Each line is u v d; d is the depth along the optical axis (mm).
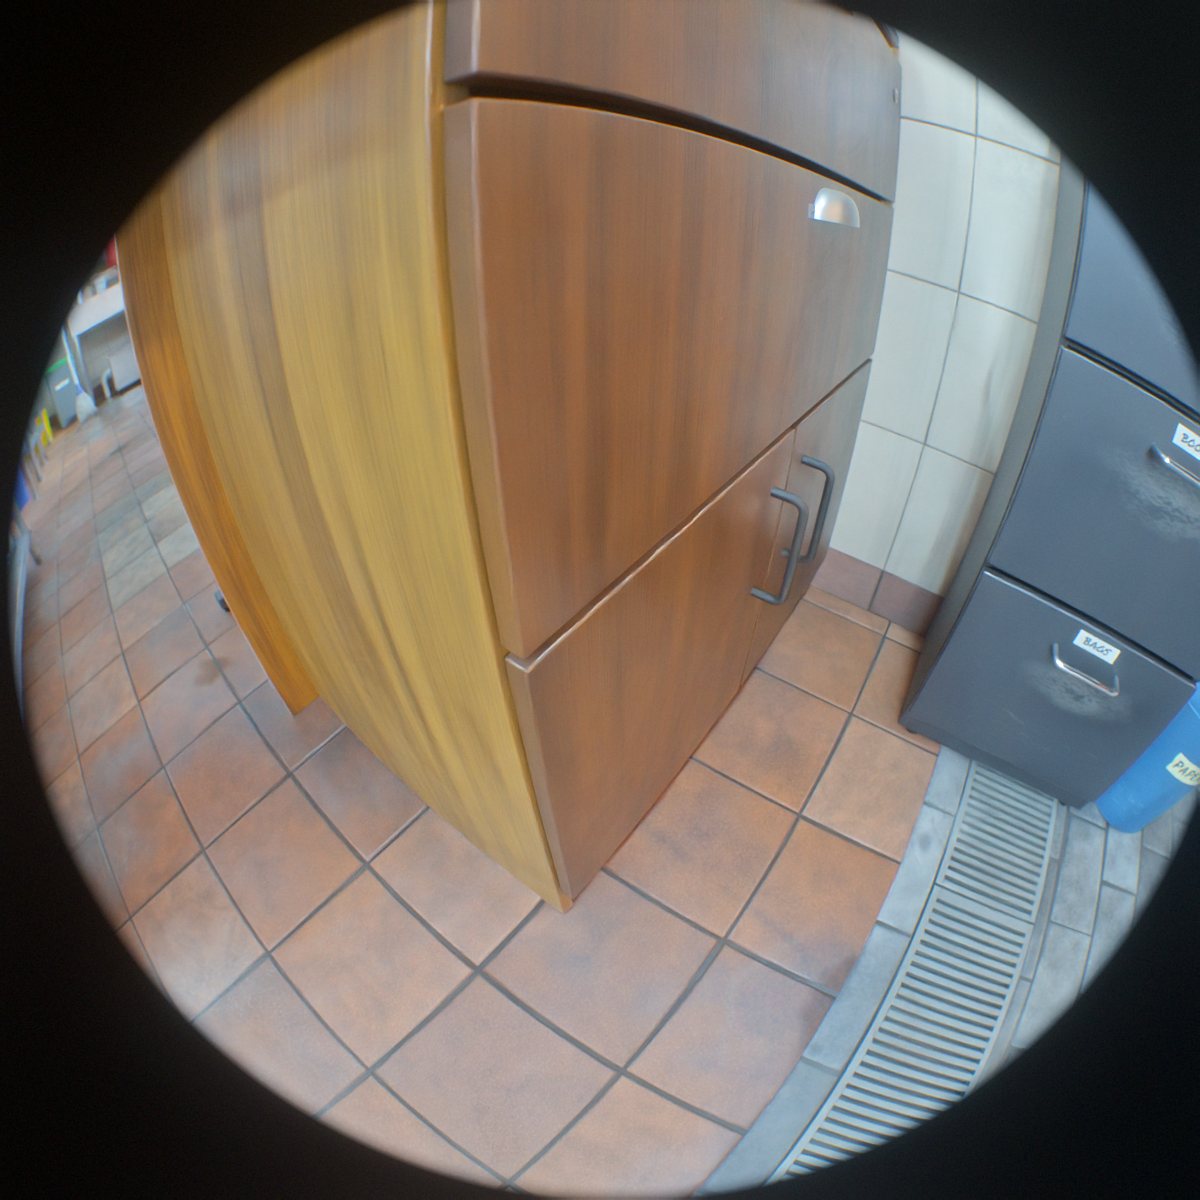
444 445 193
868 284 541
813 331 423
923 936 510
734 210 242
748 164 232
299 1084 333
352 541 307
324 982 455
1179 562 351
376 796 673
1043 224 434
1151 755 486
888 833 635
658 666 412
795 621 955
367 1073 373
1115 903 458
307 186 159
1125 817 534
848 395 632
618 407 235
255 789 651
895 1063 387
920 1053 383
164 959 400
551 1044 437
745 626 602
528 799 361
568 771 350
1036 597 506
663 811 681
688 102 172
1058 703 537
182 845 549
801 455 530
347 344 199
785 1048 424
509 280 154
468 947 524
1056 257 402
